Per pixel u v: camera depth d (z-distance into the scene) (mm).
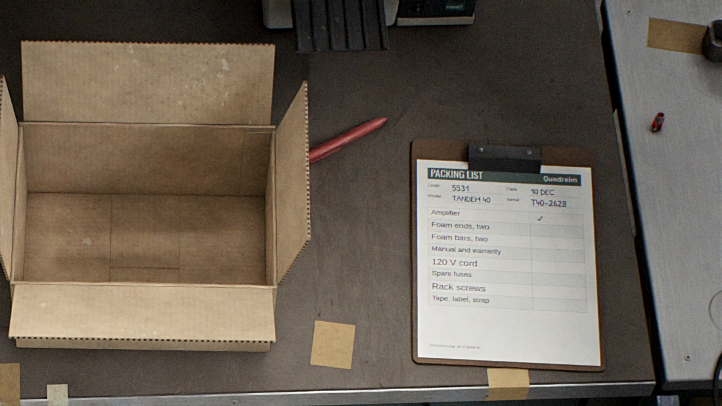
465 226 2594
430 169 2631
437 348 2519
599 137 2655
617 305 2548
